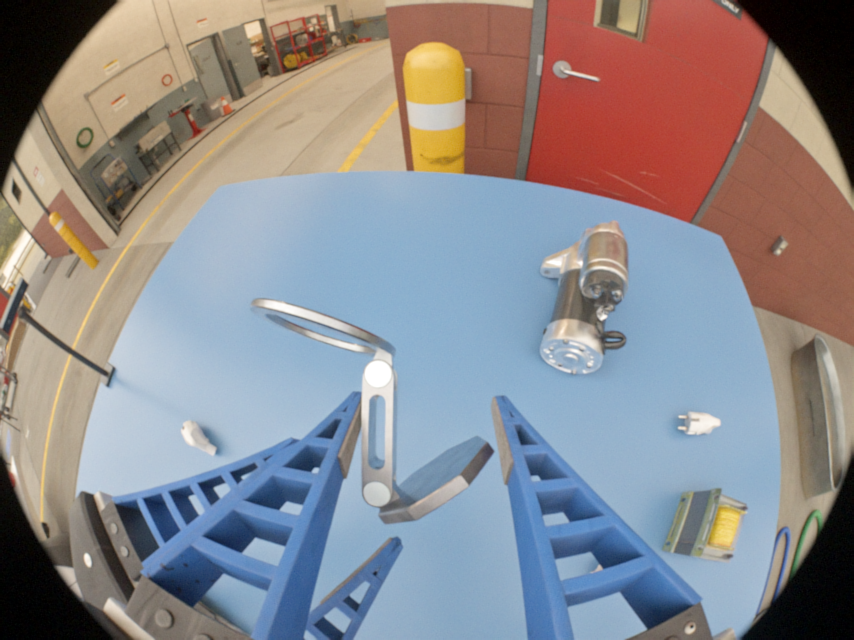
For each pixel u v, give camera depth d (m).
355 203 0.650
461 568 0.289
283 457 0.067
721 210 0.879
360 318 0.487
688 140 0.706
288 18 4.954
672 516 0.275
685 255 0.525
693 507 0.249
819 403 0.580
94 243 2.203
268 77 6.338
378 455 0.375
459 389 0.416
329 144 2.451
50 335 0.263
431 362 0.440
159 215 2.326
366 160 2.188
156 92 2.707
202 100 3.936
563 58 0.651
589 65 0.639
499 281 0.508
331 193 0.684
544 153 1.014
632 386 0.392
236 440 0.387
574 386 0.403
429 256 0.547
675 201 0.972
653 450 0.336
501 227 0.577
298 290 0.529
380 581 0.064
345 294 0.515
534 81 0.756
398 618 0.252
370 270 0.539
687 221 1.028
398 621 0.249
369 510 0.336
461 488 0.073
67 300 1.931
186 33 2.465
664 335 0.429
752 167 0.608
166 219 2.229
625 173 0.966
